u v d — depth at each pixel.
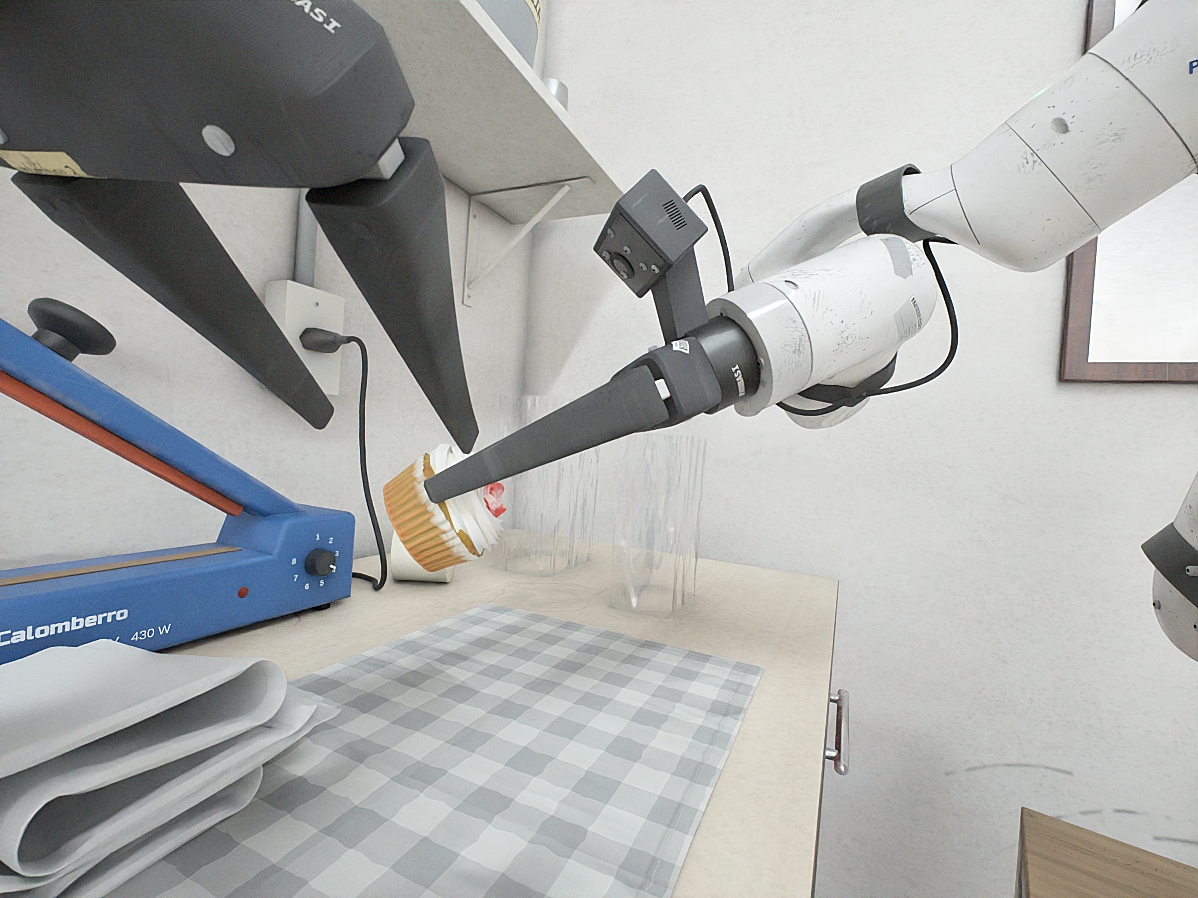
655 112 0.993
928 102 0.812
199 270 0.179
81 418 0.369
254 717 0.219
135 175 0.124
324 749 0.292
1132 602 0.704
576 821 0.254
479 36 0.547
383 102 0.120
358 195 0.127
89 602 0.351
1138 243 0.697
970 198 0.313
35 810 0.154
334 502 0.713
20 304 0.434
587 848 0.237
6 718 0.208
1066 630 0.731
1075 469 0.731
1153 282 0.690
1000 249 0.316
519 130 0.711
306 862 0.219
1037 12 0.759
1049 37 0.753
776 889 0.224
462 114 0.684
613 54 1.031
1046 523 0.742
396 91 0.124
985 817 0.764
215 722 0.219
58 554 0.465
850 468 0.845
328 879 0.212
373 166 0.122
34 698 0.230
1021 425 0.756
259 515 0.485
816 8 0.881
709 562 0.858
